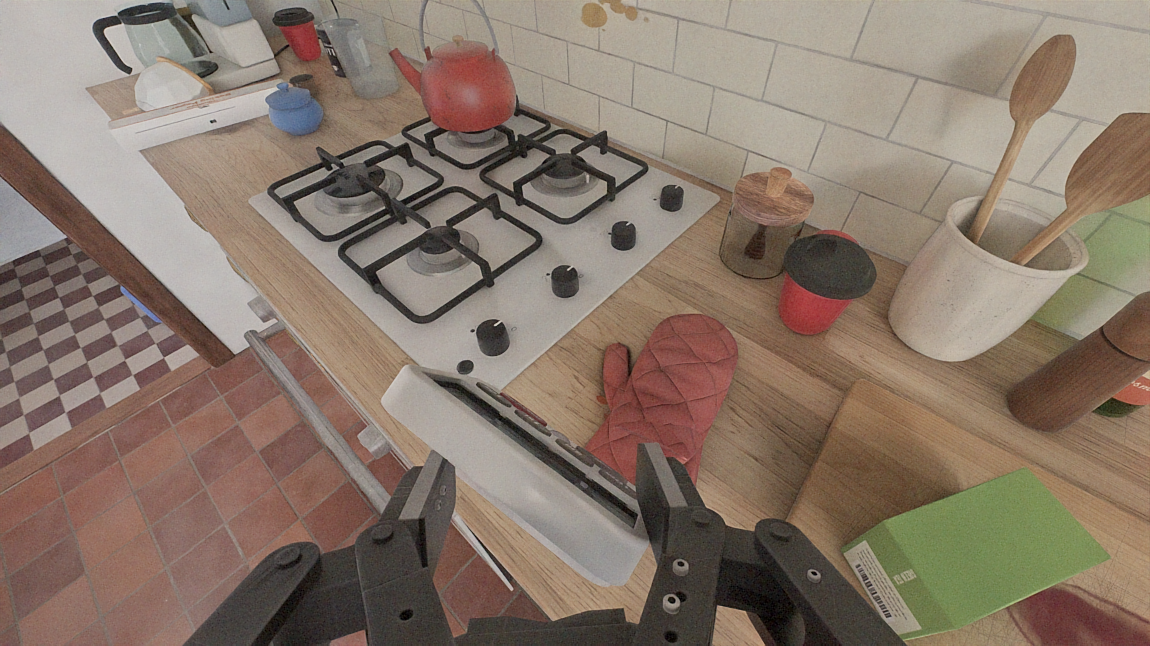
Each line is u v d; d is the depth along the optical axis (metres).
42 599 1.133
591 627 0.086
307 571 0.096
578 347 0.529
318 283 0.605
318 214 0.698
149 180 1.230
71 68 1.027
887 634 0.084
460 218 0.626
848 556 0.353
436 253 0.601
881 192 0.587
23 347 1.680
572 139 0.846
